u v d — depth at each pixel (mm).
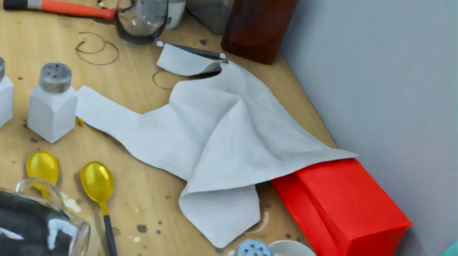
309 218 718
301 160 740
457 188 655
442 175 678
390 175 768
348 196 700
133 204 697
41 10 927
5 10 903
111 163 734
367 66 805
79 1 973
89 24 933
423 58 701
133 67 883
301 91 953
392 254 708
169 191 727
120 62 883
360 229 657
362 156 824
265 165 729
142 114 814
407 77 730
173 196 723
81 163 720
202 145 778
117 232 660
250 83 890
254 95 894
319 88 920
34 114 713
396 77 750
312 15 928
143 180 729
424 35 696
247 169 719
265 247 580
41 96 689
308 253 660
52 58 848
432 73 687
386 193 723
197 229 696
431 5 681
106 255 634
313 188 702
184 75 902
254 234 713
